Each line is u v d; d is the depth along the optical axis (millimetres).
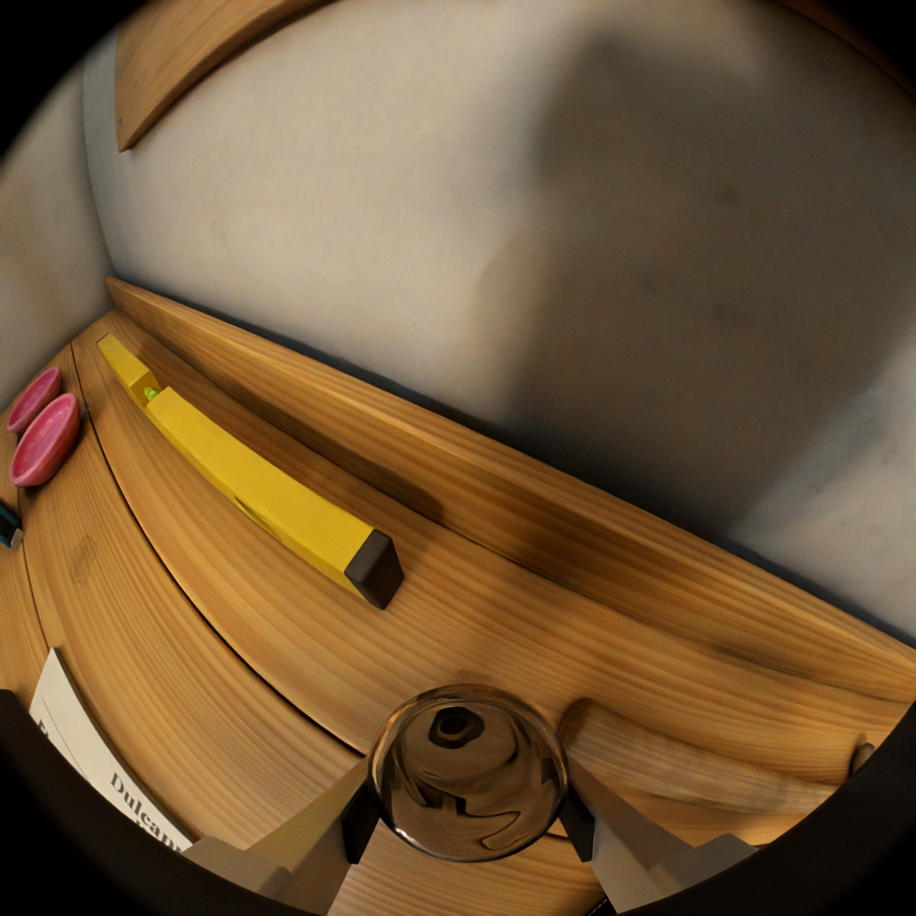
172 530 144
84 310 272
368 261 112
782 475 91
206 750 78
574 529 122
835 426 68
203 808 55
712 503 117
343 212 98
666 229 64
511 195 75
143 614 108
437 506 163
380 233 100
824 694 115
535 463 125
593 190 65
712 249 61
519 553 158
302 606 139
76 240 181
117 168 104
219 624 121
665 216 61
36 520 101
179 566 133
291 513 116
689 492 119
